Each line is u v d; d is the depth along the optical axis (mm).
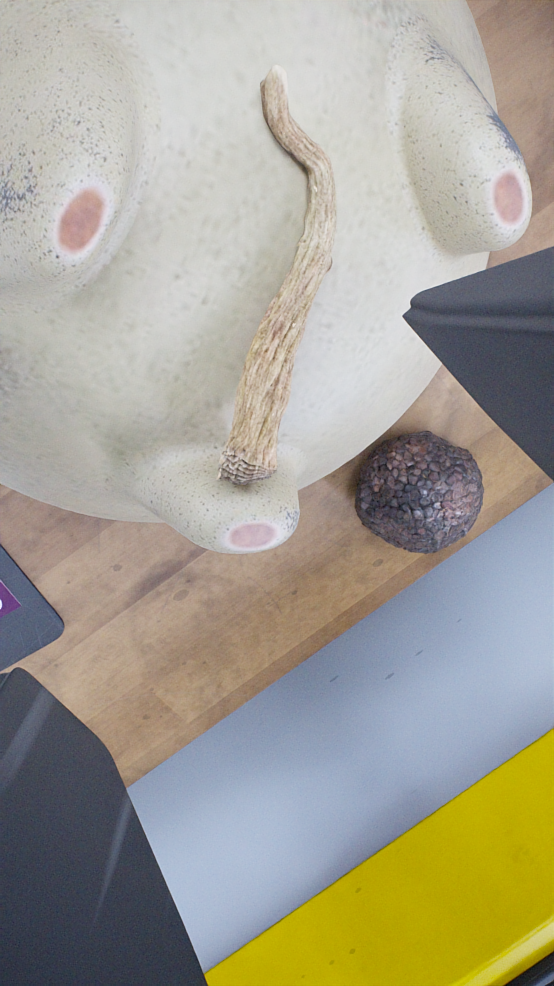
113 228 191
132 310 221
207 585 429
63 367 229
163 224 213
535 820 449
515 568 584
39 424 244
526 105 358
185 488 245
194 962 71
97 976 62
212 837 567
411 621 599
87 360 227
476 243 231
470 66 252
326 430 267
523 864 438
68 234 185
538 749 472
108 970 63
